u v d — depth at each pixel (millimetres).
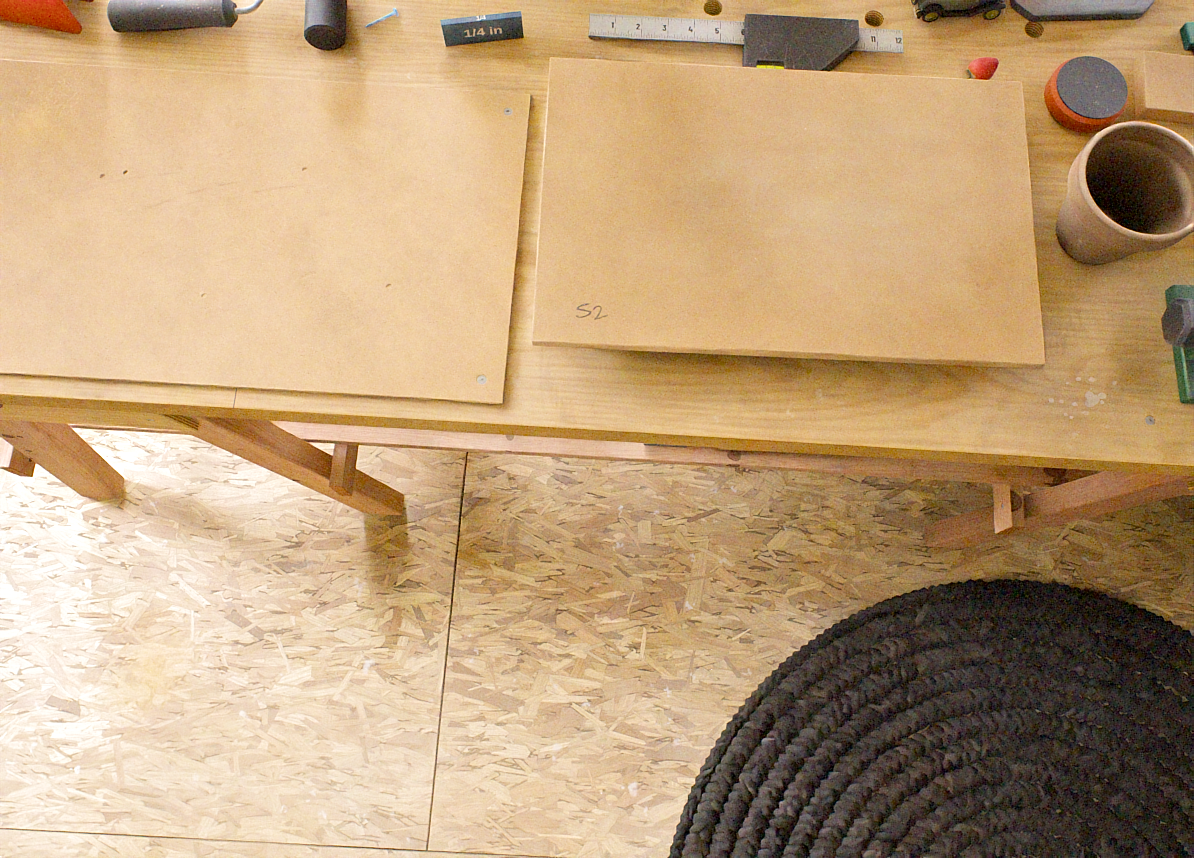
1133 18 994
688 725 1623
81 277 878
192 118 924
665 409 869
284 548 1678
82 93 927
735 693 1639
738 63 967
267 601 1653
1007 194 895
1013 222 888
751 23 956
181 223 895
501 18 934
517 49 962
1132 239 822
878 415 874
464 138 928
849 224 882
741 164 894
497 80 952
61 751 1579
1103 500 1310
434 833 1565
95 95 927
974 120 915
